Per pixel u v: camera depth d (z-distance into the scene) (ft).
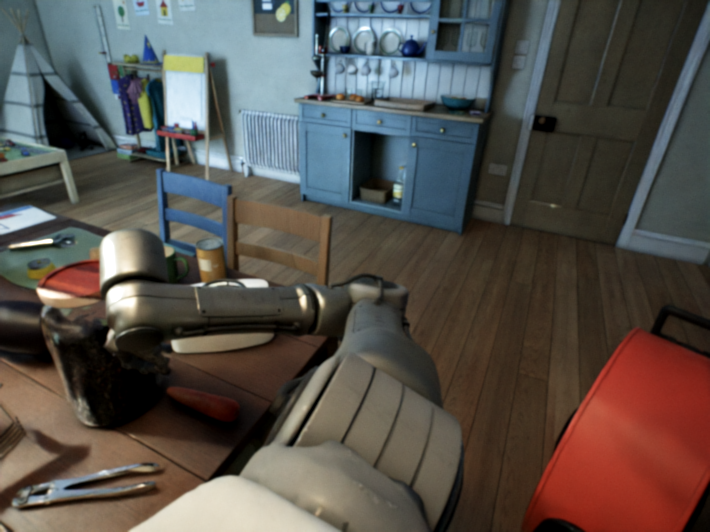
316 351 2.992
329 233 3.967
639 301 8.320
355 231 10.820
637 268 9.577
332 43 11.485
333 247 9.959
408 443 0.725
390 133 10.521
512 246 10.371
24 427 2.311
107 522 1.881
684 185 9.422
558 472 2.911
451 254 9.861
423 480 0.699
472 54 9.482
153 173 14.611
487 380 6.224
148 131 15.783
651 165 9.512
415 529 0.591
